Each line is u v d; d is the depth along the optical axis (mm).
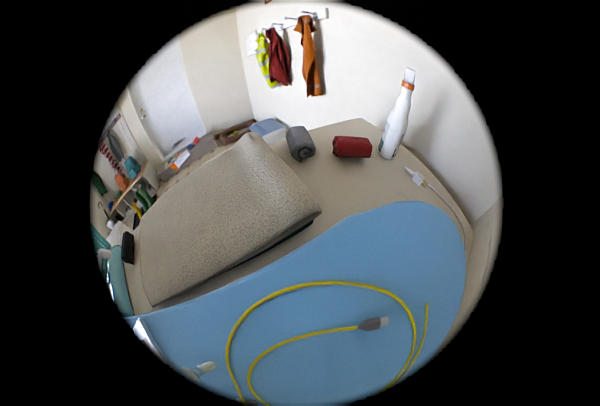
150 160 1463
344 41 315
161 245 194
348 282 123
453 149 250
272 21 405
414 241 139
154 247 192
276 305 118
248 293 124
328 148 362
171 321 89
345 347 87
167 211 235
